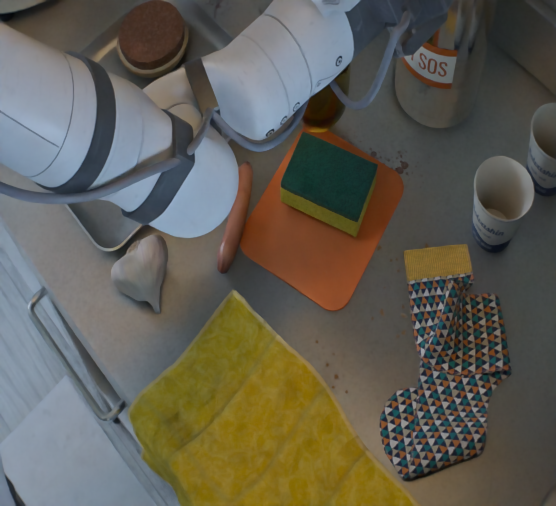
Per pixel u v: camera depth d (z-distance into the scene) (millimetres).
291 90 620
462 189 933
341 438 805
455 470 791
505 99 989
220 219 599
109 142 479
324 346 855
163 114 537
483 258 893
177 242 916
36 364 1821
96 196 492
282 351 850
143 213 550
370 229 911
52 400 995
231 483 790
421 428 803
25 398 1785
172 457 801
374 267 893
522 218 840
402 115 982
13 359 1828
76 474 953
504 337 836
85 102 462
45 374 1810
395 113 984
